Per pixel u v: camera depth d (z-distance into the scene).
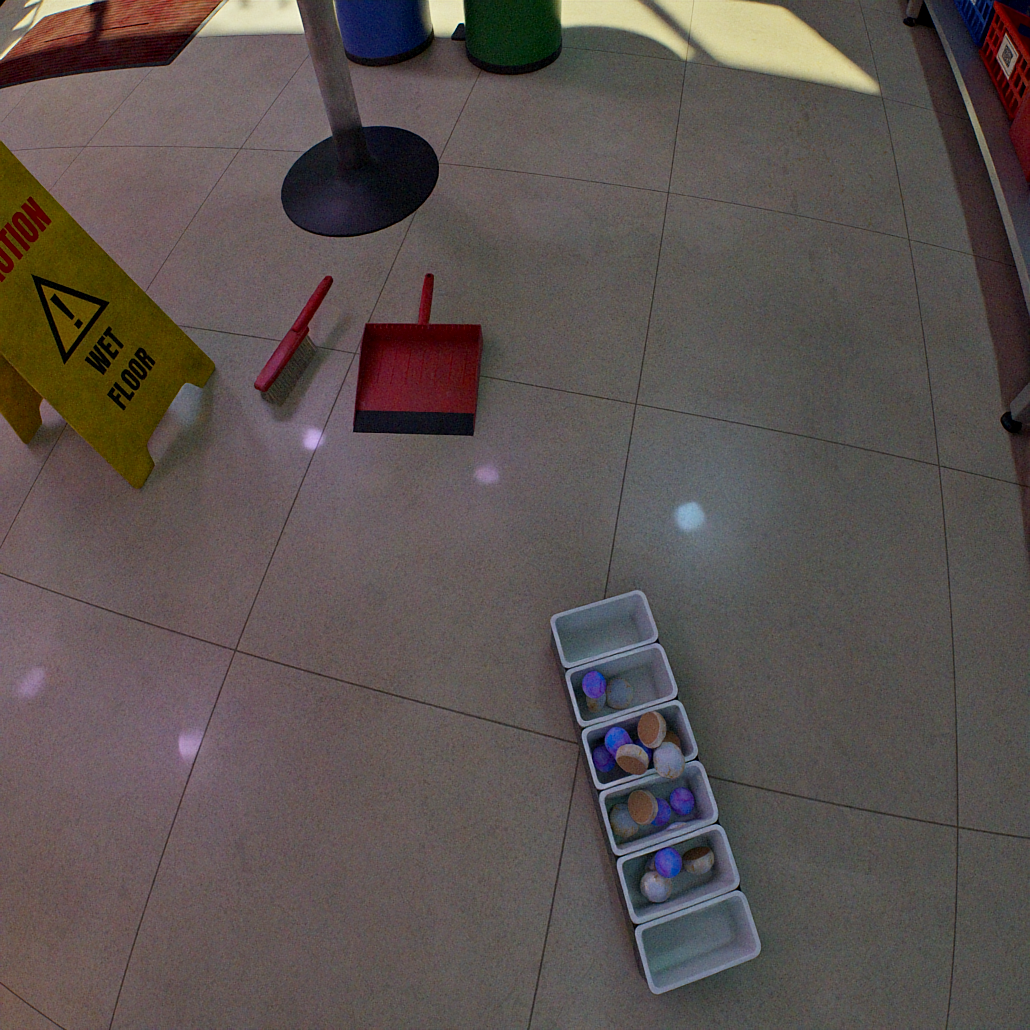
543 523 1.075
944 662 0.939
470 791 0.894
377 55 1.712
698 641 0.975
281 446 1.167
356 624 1.010
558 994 0.777
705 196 1.424
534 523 1.075
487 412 1.180
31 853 0.863
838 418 1.143
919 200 1.411
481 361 1.234
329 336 1.280
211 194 1.517
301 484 1.129
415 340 1.259
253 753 0.927
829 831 0.846
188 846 0.870
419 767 0.911
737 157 1.487
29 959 0.793
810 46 1.732
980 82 1.393
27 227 0.869
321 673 0.977
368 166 1.454
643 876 0.792
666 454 1.124
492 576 1.036
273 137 1.610
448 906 0.830
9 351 0.879
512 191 1.454
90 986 0.782
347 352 1.259
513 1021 0.765
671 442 1.135
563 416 1.169
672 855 0.767
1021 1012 0.707
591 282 1.314
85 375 1.004
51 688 0.978
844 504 1.066
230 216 1.471
